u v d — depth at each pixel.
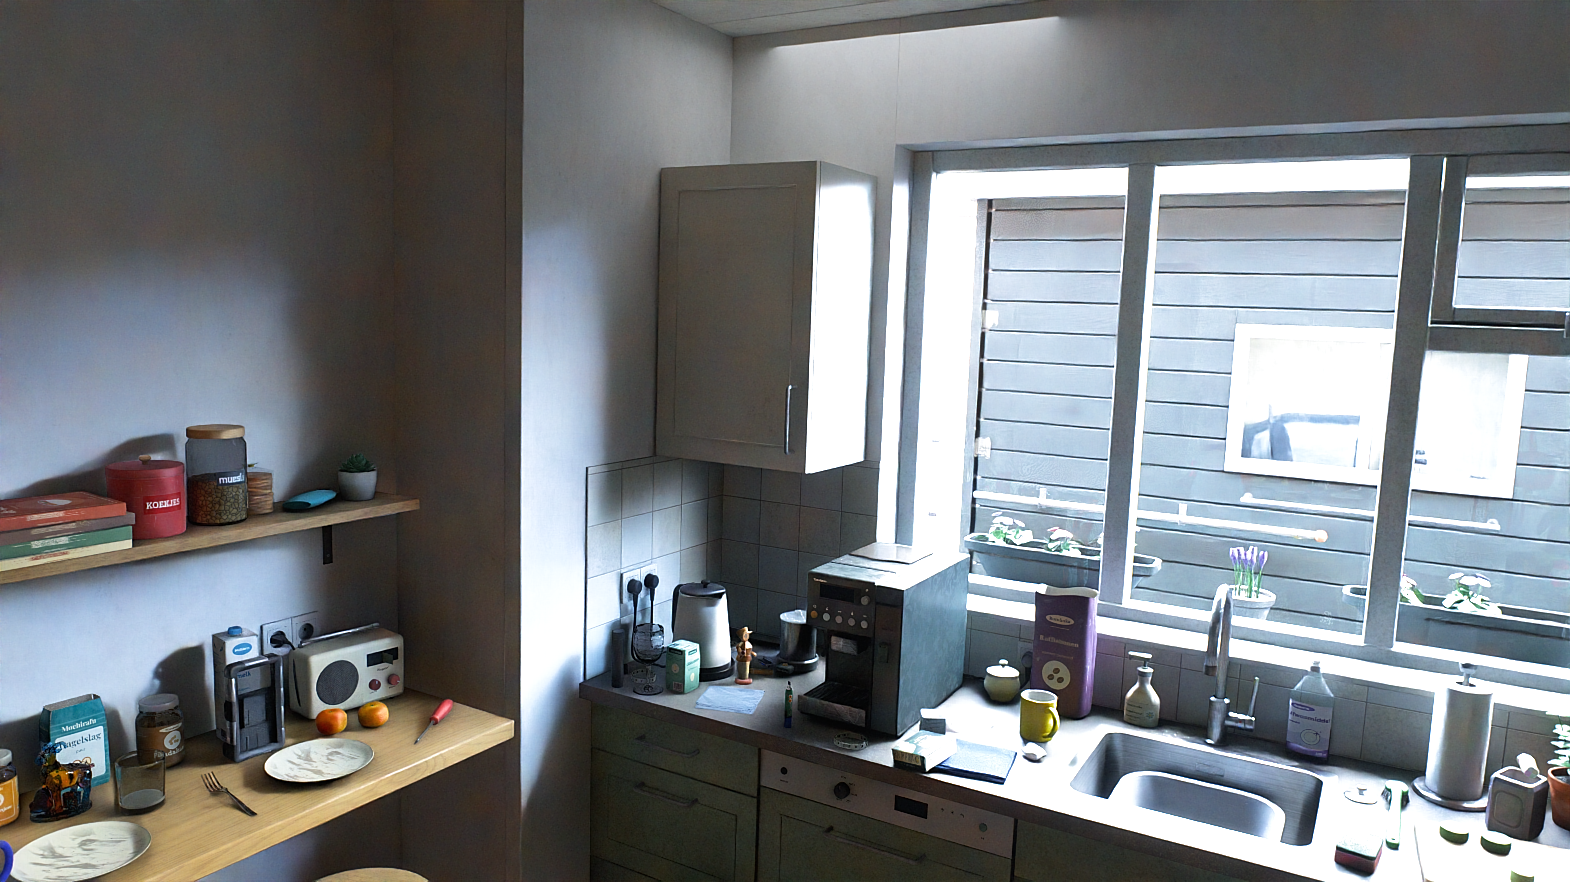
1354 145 2.299
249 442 2.240
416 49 2.423
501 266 2.344
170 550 1.908
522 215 2.301
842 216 2.602
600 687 2.578
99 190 1.933
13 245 1.819
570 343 2.471
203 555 2.172
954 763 2.183
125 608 2.042
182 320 2.091
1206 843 1.895
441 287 2.446
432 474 2.516
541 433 2.413
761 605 3.044
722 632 2.670
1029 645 2.635
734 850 2.453
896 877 2.242
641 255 2.670
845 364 2.687
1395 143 2.259
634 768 2.589
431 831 2.633
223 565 2.212
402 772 2.069
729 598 3.099
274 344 2.270
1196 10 2.328
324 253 2.356
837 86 2.789
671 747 2.524
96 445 1.970
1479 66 2.072
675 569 2.908
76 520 1.771
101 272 1.950
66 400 1.917
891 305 2.787
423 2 2.399
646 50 2.614
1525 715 2.120
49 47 1.838
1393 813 1.975
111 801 1.886
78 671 1.975
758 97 2.913
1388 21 2.144
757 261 2.577
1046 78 2.509
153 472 1.906
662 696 2.533
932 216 2.833
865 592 2.334
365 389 2.484
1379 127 2.238
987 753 2.238
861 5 2.589
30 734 1.910
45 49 1.833
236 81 2.142
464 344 2.424
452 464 2.478
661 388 2.758
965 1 2.525
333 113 2.343
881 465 2.821
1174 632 2.549
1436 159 2.223
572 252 2.449
